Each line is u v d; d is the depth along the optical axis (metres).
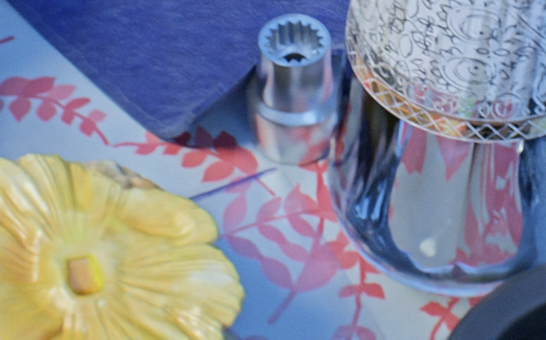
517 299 0.295
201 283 0.325
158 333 0.317
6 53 0.459
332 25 0.475
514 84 0.319
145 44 0.463
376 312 0.396
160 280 0.326
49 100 0.445
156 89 0.449
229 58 0.461
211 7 0.478
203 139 0.438
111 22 0.469
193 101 0.445
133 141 0.436
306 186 0.428
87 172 0.348
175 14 0.474
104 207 0.338
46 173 0.341
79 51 0.459
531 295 0.296
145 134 0.438
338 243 0.413
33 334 0.308
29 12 0.470
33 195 0.337
